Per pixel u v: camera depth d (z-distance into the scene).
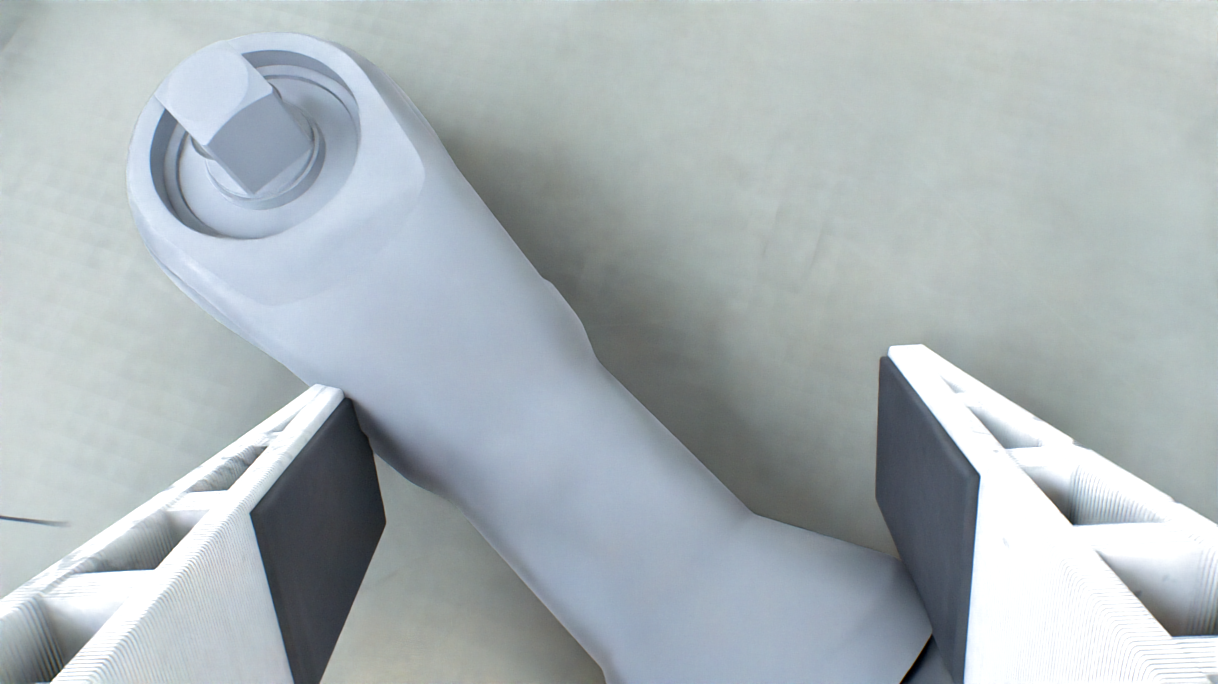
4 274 0.152
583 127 0.155
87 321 0.148
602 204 0.150
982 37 0.157
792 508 0.130
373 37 0.165
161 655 0.063
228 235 0.111
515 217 0.150
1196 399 0.133
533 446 0.097
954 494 0.078
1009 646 0.070
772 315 0.141
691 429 0.135
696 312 0.142
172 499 0.079
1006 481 0.070
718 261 0.145
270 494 0.081
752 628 0.086
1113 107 0.151
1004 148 0.149
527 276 0.106
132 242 0.152
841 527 0.129
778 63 0.158
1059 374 0.135
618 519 0.094
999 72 0.154
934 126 0.151
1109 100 0.151
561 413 0.098
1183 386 0.133
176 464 0.138
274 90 0.100
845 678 0.081
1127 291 0.139
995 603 0.072
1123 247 0.142
